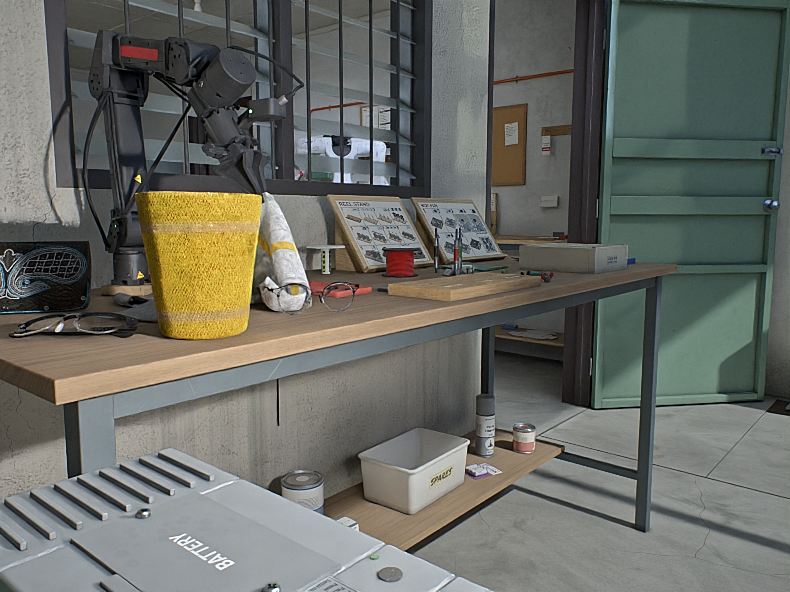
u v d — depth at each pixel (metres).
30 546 0.398
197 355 0.693
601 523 2.080
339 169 1.874
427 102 2.100
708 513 2.155
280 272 0.948
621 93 3.127
